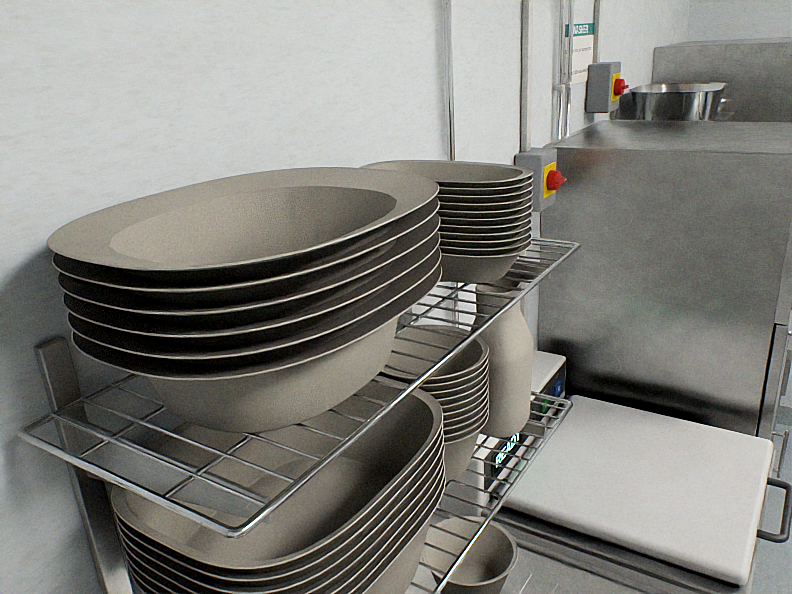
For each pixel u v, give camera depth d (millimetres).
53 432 656
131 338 529
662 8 2437
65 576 692
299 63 870
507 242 841
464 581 1209
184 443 745
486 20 1291
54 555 678
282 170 776
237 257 725
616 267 1637
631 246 1599
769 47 2233
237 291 501
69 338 655
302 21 862
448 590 1135
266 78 824
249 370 494
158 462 545
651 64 2427
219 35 753
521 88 1474
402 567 704
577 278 1702
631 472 1417
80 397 651
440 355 995
